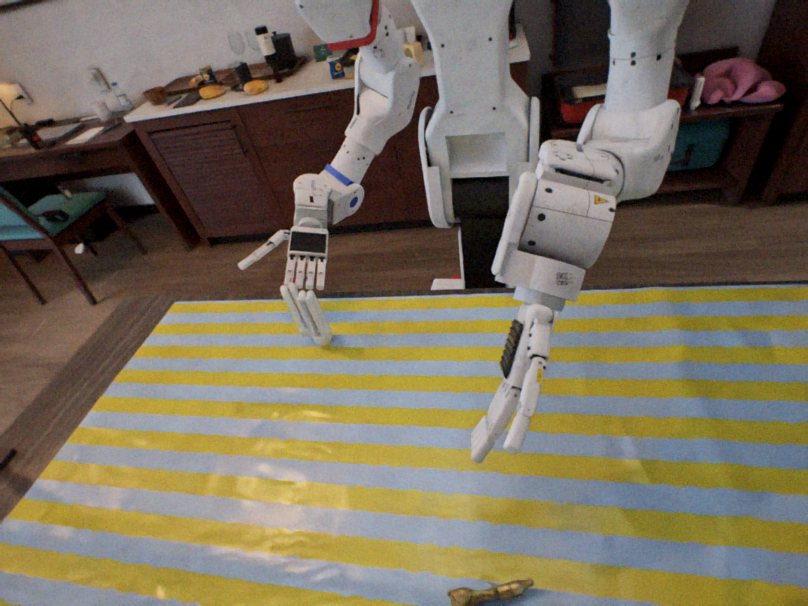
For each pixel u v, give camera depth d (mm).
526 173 432
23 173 2516
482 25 639
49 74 2650
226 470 668
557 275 418
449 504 572
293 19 2288
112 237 3139
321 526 581
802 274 1778
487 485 581
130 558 593
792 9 1895
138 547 601
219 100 2096
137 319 995
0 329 2525
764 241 1953
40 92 2738
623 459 575
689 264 1932
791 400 592
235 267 2564
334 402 725
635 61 618
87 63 2576
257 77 2208
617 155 567
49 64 2607
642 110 641
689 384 632
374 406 705
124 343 939
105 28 2428
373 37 776
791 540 480
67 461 734
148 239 3017
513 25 2025
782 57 1973
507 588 473
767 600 443
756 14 2047
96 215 2539
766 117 1875
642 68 620
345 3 668
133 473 694
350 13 692
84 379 878
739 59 1849
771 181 2090
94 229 3063
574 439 606
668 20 574
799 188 2019
